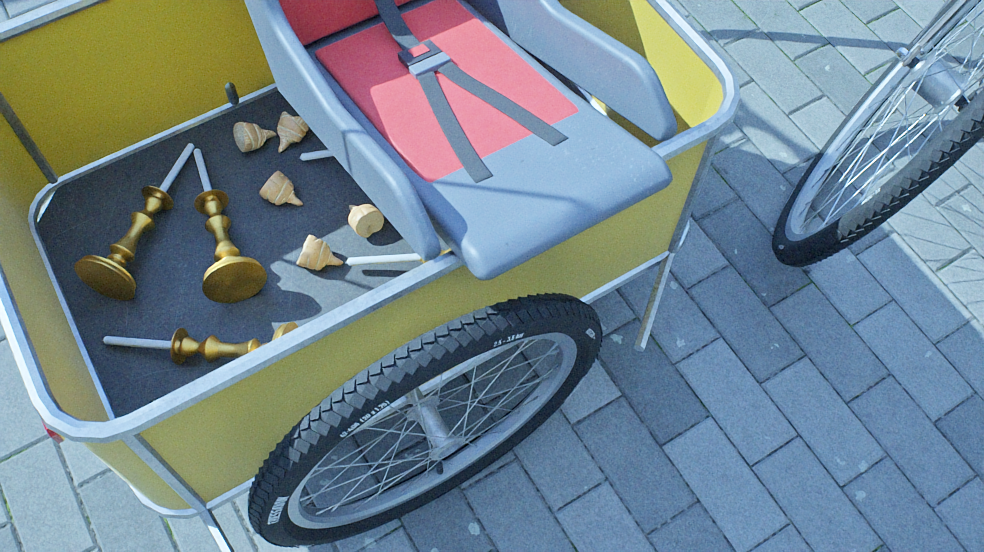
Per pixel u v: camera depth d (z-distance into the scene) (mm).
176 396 897
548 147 1022
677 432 1428
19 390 1435
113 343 1241
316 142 1431
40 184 1360
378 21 1249
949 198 1656
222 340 1264
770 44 1823
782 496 1380
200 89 1397
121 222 1352
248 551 1324
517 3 1169
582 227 949
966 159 1695
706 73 1164
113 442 911
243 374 917
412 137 1064
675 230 1291
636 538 1346
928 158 1067
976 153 1703
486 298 1130
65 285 1299
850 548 1344
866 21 1861
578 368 1236
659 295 1299
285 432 1102
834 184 1499
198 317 1280
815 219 1622
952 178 1674
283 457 956
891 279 1567
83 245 1332
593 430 1425
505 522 1353
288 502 1044
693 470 1397
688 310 1530
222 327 1273
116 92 1310
